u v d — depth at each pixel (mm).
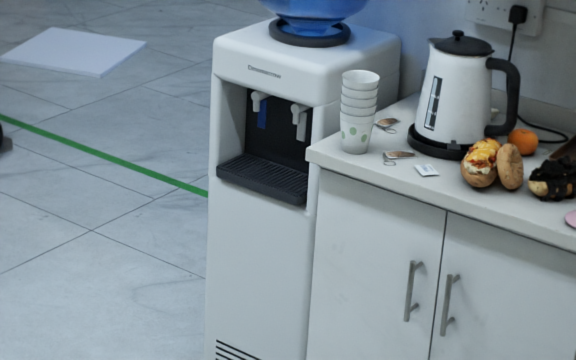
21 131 4590
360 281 2482
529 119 2613
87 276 3594
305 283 2689
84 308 3425
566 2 2492
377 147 2435
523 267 2234
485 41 2402
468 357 2376
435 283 2368
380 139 2475
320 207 2484
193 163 4400
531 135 2417
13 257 3678
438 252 2340
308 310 2718
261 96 2664
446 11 2668
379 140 2470
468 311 2341
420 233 2352
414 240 2366
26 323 3336
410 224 2360
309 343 2624
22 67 5250
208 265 2857
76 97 4952
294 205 2641
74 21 5899
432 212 2319
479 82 2356
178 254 3751
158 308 3447
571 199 2253
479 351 2355
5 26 5769
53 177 4224
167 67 5351
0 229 3842
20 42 5561
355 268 2479
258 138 2781
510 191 2272
